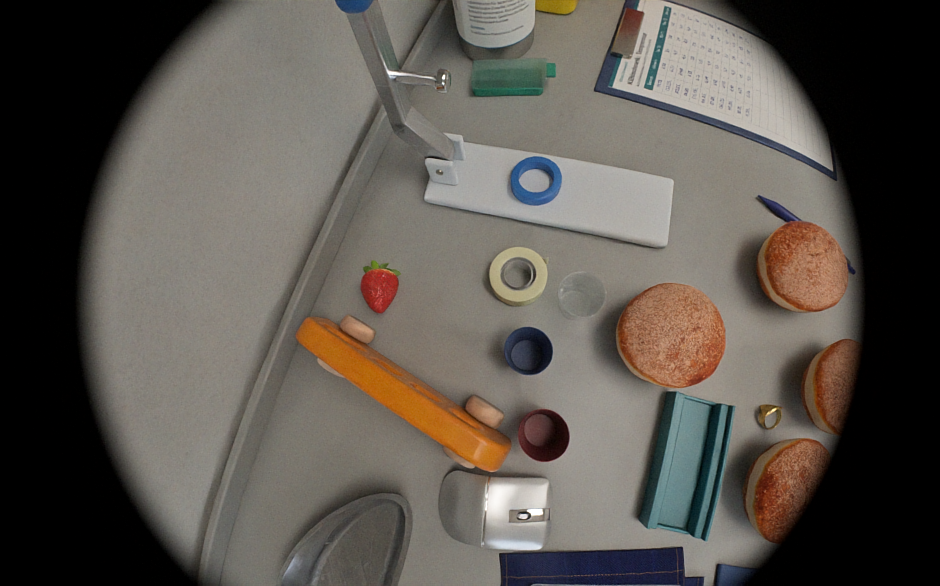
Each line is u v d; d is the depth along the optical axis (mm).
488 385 320
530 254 328
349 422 326
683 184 348
